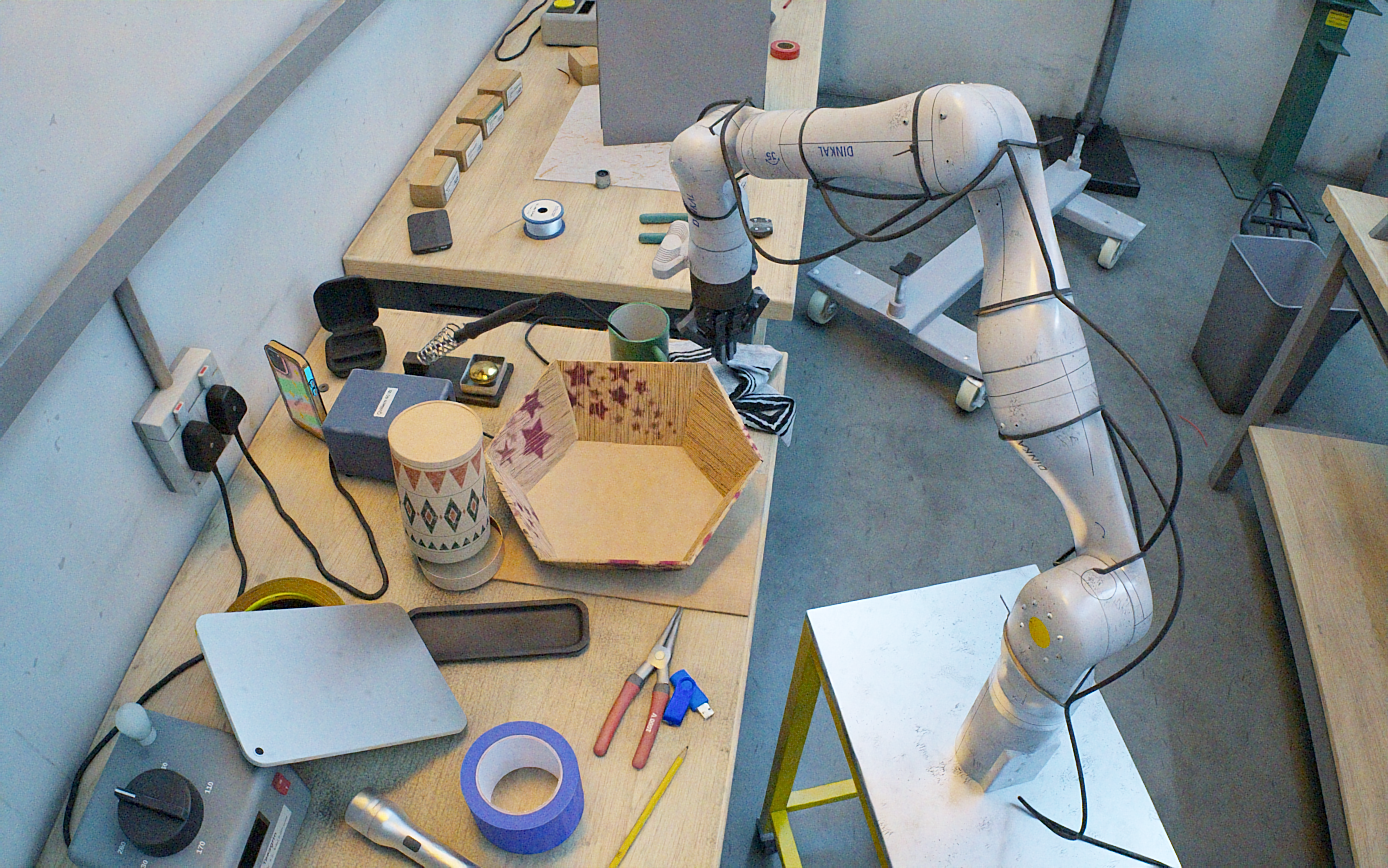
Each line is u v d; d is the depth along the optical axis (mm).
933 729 1018
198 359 1048
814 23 2064
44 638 854
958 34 3410
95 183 859
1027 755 903
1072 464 758
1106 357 2632
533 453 1181
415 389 1180
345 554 1120
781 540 2189
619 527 1146
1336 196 1687
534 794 920
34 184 770
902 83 3604
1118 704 1884
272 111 1127
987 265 799
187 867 725
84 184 843
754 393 1282
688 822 902
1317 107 3041
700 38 1534
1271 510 1967
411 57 1585
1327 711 1587
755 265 1133
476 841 884
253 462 1158
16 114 727
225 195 1105
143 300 974
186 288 1054
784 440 1271
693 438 1213
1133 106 3467
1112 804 947
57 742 875
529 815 834
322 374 1335
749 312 1226
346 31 1278
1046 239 761
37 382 782
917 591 1145
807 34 2020
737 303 1150
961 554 2160
